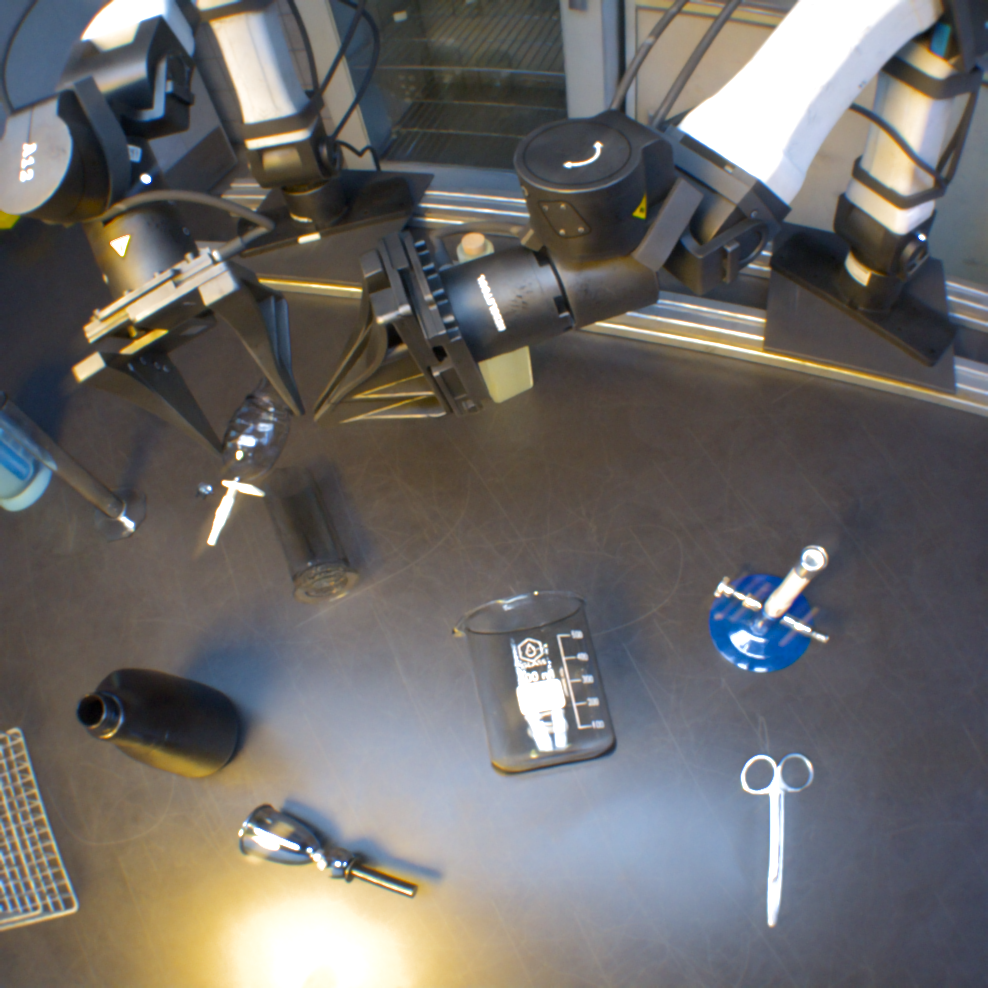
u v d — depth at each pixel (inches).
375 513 26.23
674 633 23.13
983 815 18.67
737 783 20.62
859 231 22.00
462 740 22.22
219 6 19.61
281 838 19.44
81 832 21.43
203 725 20.39
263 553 25.94
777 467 25.45
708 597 23.55
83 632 25.13
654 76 54.29
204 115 80.93
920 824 18.99
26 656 24.85
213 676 23.92
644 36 50.70
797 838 19.50
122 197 13.70
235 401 29.30
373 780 21.85
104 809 21.83
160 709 18.55
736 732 21.38
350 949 19.21
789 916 18.32
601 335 28.89
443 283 14.81
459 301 14.64
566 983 18.17
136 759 18.94
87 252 35.83
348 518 26.25
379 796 21.59
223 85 83.54
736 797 20.41
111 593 25.79
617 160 11.98
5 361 32.67
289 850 19.32
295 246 30.75
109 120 12.25
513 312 14.71
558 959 18.59
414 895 18.89
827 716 21.20
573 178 11.98
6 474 26.14
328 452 27.63
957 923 17.06
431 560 25.18
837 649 22.17
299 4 48.35
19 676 24.47
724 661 22.50
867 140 18.70
